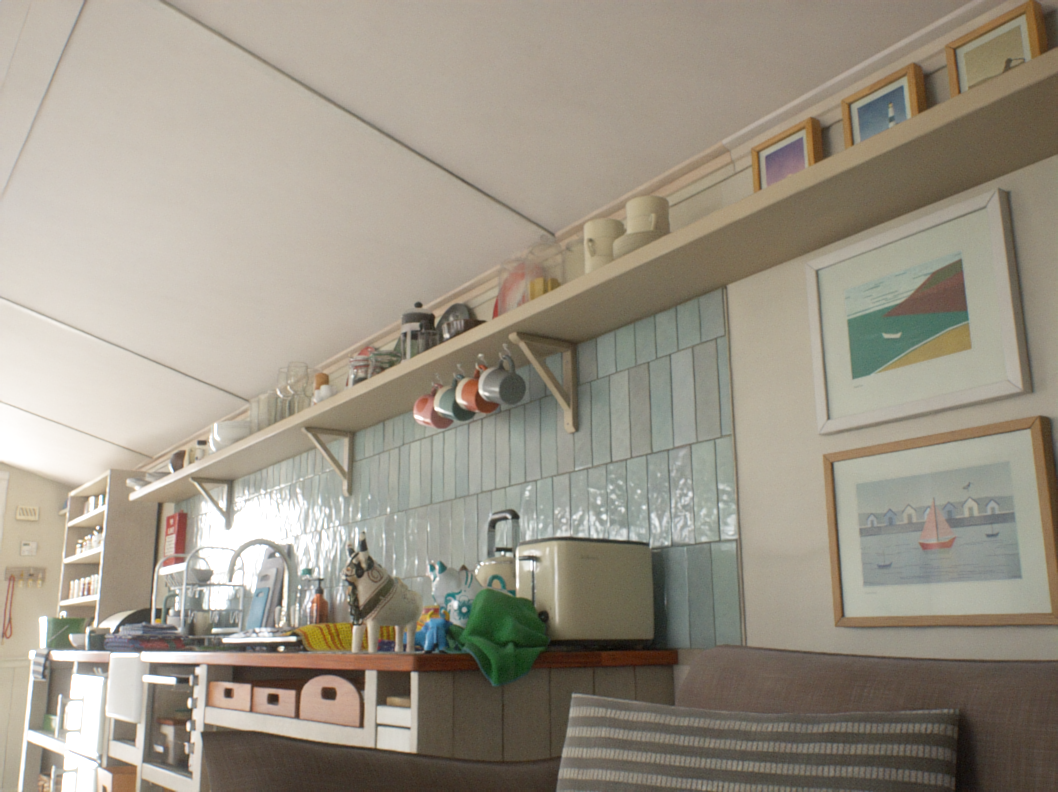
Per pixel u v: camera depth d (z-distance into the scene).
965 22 1.620
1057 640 1.399
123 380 4.276
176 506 5.008
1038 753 1.031
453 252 2.672
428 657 1.682
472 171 2.313
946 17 1.627
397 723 1.722
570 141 2.134
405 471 3.046
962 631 1.516
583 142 2.128
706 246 1.820
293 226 2.732
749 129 1.969
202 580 3.977
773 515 1.847
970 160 1.502
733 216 1.714
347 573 1.925
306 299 3.140
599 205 2.327
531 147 2.182
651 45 1.828
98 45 2.184
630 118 2.025
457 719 1.711
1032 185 1.512
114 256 3.156
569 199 2.331
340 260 2.853
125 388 4.371
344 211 2.601
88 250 3.157
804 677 1.311
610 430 2.262
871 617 1.617
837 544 1.692
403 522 3.017
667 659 1.982
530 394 2.542
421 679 1.683
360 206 2.561
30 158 2.703
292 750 1.136
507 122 2.121
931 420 1.603
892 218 1.706
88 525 5.794
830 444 1.761
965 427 1.553
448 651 1.744
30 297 3.631
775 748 1.108
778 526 1.834
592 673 1.893
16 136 2.594
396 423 3.136
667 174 2.156
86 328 3.798
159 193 2.725
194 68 2.185
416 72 2.038
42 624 4.516
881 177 1.554
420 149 2.278
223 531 4.372
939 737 1.073
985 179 1.565
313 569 3.528
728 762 1.113
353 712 1.877
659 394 2.139
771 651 1.434
